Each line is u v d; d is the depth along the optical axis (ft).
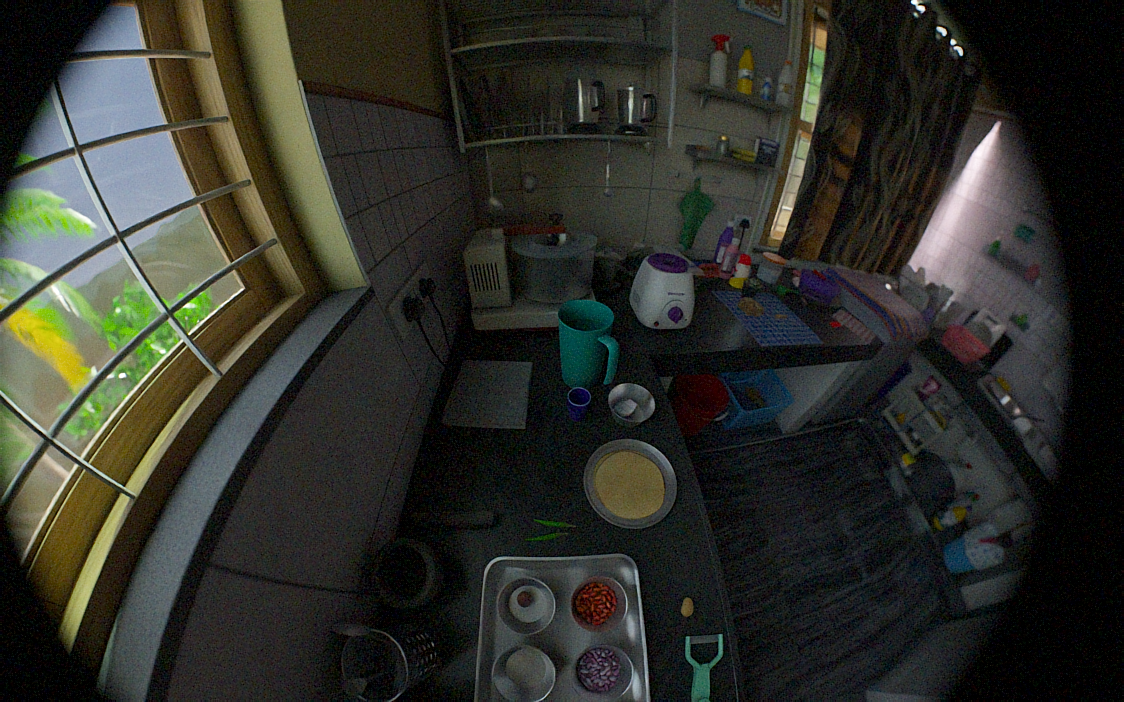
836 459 3.329
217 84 0.408
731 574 2.584
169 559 0.270
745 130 2.483
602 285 3.277
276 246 0.991
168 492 0.409
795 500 3.078
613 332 2.699
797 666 1.286
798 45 1.355
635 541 1.274
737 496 3.432
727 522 3.169
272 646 0.403
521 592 1.076
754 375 4.916
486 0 1.464
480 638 0.914
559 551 1.287
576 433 1.872
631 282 3.494
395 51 1.182
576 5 1.614
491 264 2.363
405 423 1.692
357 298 1.235
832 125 1.740
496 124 2.794
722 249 3.483
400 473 1.551
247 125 0.621
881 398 3.534
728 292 3.195
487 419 2.013
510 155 3.147
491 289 2.548
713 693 0.568
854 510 2.526
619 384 2.177
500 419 2.005
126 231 0.289
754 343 2.389
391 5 0.937
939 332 2.034
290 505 0.710
